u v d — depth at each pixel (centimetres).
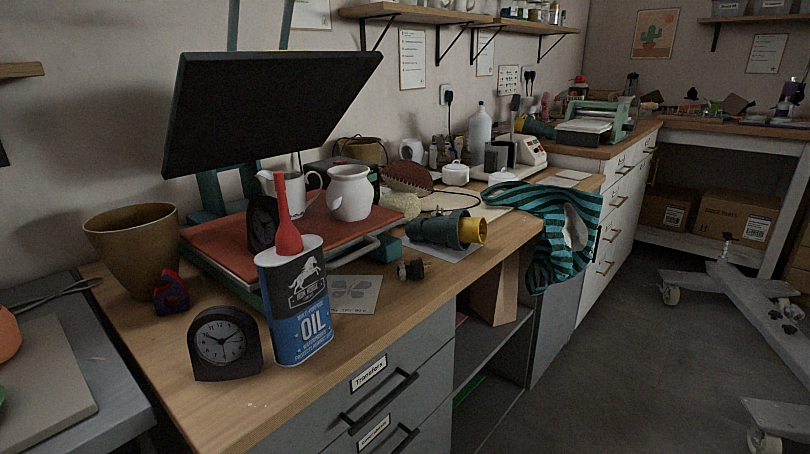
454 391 94.9
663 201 235.0
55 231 80.9
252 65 55.3
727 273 188.3
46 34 72.3
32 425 43.9
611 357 165.4
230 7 59.7
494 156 129.6
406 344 68.7
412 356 71.3
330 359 55.9
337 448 60.9
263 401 49.0
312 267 53.3
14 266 77.0
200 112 58.3
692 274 197.8
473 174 135.8
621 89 275.3
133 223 74.2
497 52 195.0
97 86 80.4
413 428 78.6
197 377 52.2
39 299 71.3
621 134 158.1
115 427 45.8
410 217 99.1
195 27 91.7
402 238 93.7
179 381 52.3
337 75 69.6
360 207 75.9
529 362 135.0
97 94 80.7
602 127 145.5
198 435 44.4
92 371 54.2
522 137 144.7
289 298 51.0
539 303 124.8
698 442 126.5
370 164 101.0
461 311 125.4
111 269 65.8
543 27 183.6
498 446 128.4
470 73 181.8
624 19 260.7
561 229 108.7
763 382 148.8
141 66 85.5
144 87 86.9
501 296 115.9
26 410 45.9
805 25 204.4
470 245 89.2
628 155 167.4
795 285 188.7
